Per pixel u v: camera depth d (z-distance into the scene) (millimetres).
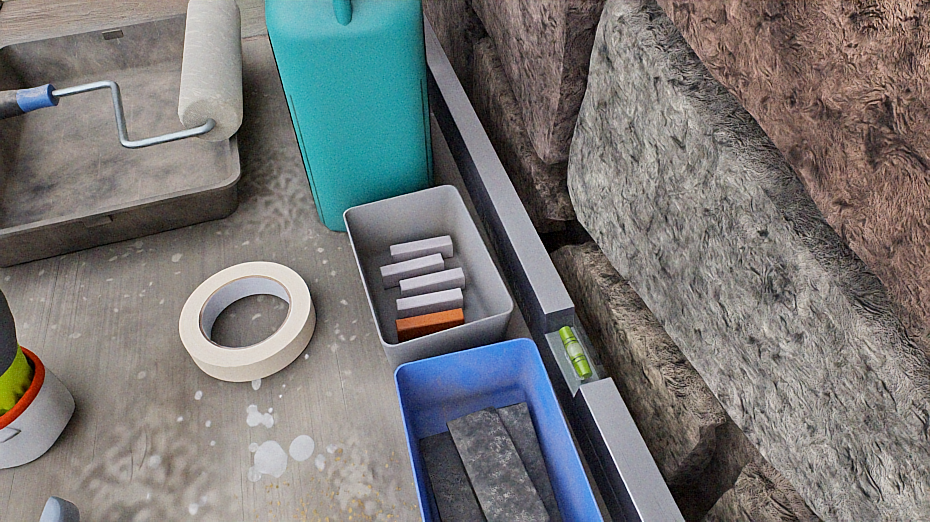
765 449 390
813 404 336
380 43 489
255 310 584
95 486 477
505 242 572
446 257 617
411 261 588
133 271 618
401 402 442
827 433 330
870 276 295
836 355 309
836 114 261
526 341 476
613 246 527
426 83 553
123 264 624
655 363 498
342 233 647
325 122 536
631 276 509
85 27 2486
